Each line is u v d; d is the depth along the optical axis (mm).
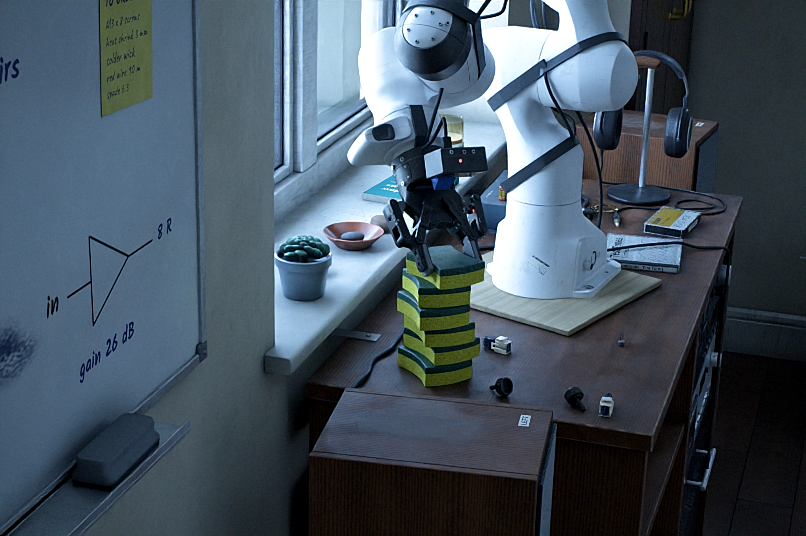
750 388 4143
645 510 2174
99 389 1503
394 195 2562
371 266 2270
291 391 2072
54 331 1403
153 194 1564
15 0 1268
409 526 1724
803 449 3805
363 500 1724
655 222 2644
